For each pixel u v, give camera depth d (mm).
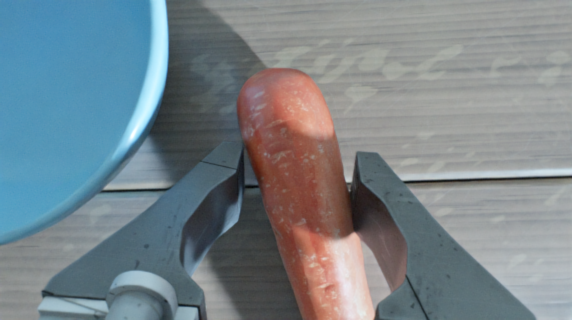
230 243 196
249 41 207
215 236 159
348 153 197
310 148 158
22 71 205
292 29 206
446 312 109
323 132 163
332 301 157
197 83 207
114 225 202
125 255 119
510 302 112
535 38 195
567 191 187
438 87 197
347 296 158
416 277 118
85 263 116
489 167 191
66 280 111
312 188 157
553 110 191
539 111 192
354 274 161
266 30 207
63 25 205
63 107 202
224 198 154
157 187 204
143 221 131
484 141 192
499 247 186
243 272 194
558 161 188
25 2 205
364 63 201
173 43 210
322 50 203
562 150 189
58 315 105
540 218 186
